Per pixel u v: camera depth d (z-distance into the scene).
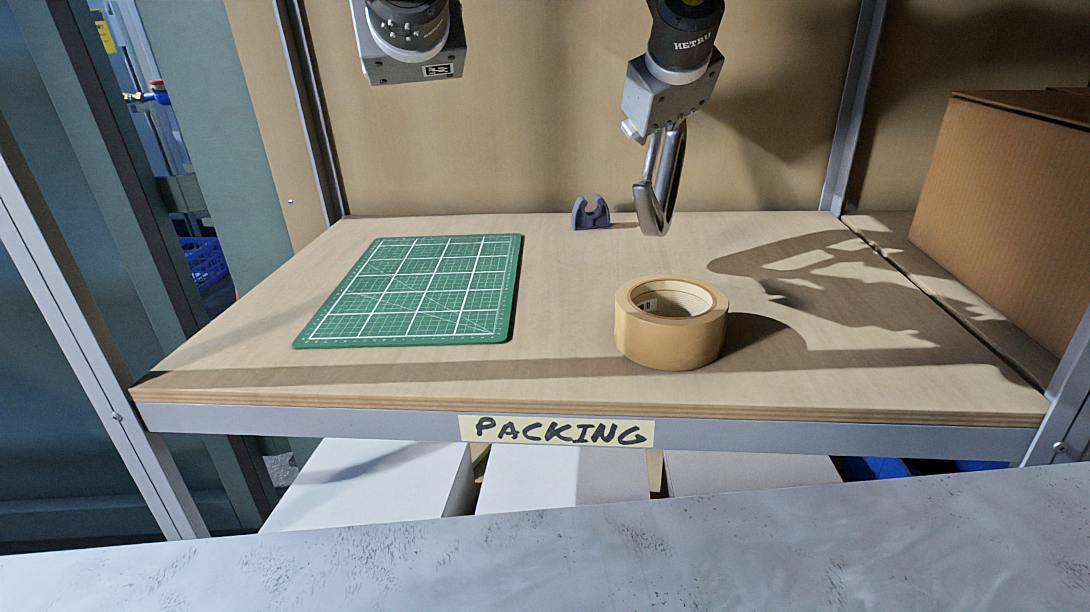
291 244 0.979
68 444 1.217
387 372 0.497
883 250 0.694
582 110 0.810
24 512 1.305
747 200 0.851
